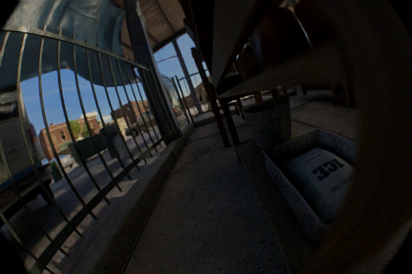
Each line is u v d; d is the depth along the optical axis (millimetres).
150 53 1559
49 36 190
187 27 1062
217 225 459
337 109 1002
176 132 1896
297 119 1255
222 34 171
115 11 1088
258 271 208
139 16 1356
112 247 297
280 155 467
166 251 367
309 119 1115
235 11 91
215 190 705
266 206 330
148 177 859
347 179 184
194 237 423
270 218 282
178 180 954
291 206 266
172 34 5811
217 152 1236
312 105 1503
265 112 528
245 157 680
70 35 505
